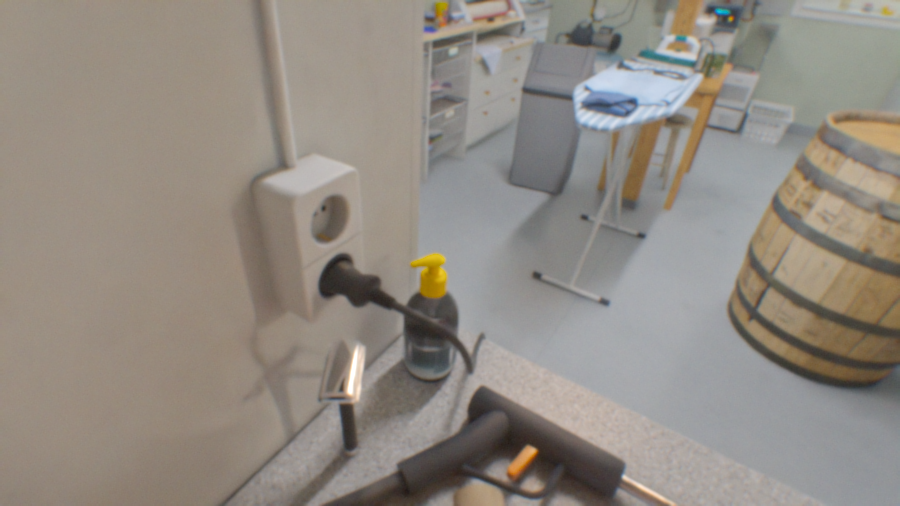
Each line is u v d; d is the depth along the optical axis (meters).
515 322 1.932
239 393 0.384
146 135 0.249
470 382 0.540
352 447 0.450
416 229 0.543
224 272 0.327
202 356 0.337
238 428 0.398
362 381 0.535
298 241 0.317
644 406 1.604
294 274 0.339
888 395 1.678
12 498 0.255
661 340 1.877
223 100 0.280
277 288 0.364
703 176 3.248
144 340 0.292
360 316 0.503
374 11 0.359
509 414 0.464
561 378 0.550
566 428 0.494
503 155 3.402
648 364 1.766
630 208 2.793
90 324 0.259
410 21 0.399
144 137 0.249
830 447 1.491
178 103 0.258
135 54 0.231
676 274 2.260
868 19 3.489
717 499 0.434
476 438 0.444
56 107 0.211
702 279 2.234
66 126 0.217
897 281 1.400
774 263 1.688
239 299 0.348
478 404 0.477
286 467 0.445
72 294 0.245
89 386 0.271
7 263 0.216
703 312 2.031
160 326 0.298
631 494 0.419
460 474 0.447
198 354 0.333
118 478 0.311
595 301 2.065
